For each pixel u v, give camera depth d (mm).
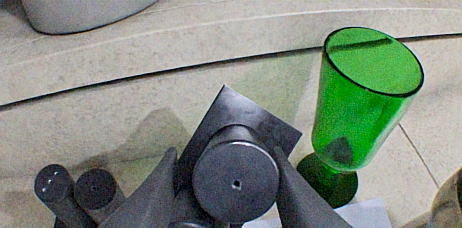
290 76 277
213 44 220
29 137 242
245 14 215
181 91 256
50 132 246
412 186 276
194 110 276
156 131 282
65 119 241
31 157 260
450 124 336
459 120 341
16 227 231
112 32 201
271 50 237
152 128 278
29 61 182
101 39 195
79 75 204
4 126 223
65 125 245
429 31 270
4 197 253
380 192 275
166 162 114
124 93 241
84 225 202
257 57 261
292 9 222
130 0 203
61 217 185
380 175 289
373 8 233
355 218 257
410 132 329
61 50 188
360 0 241
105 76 212
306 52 267
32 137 243
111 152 286
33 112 224
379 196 272
